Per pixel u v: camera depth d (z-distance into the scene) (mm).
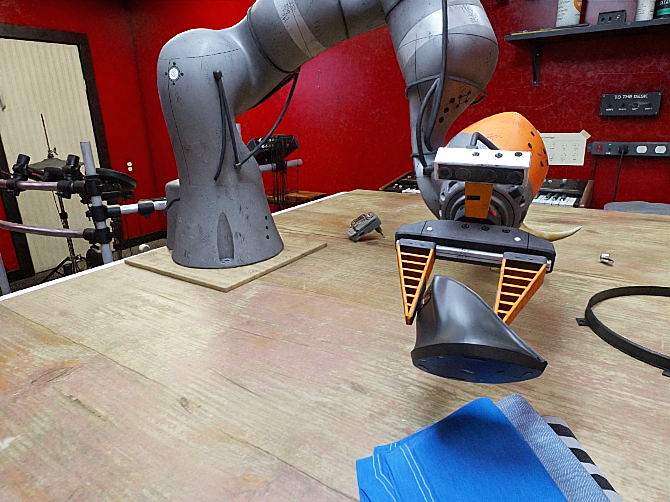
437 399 474
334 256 946
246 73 831
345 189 2680
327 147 2670
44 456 412
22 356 587
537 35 1711
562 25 1716
